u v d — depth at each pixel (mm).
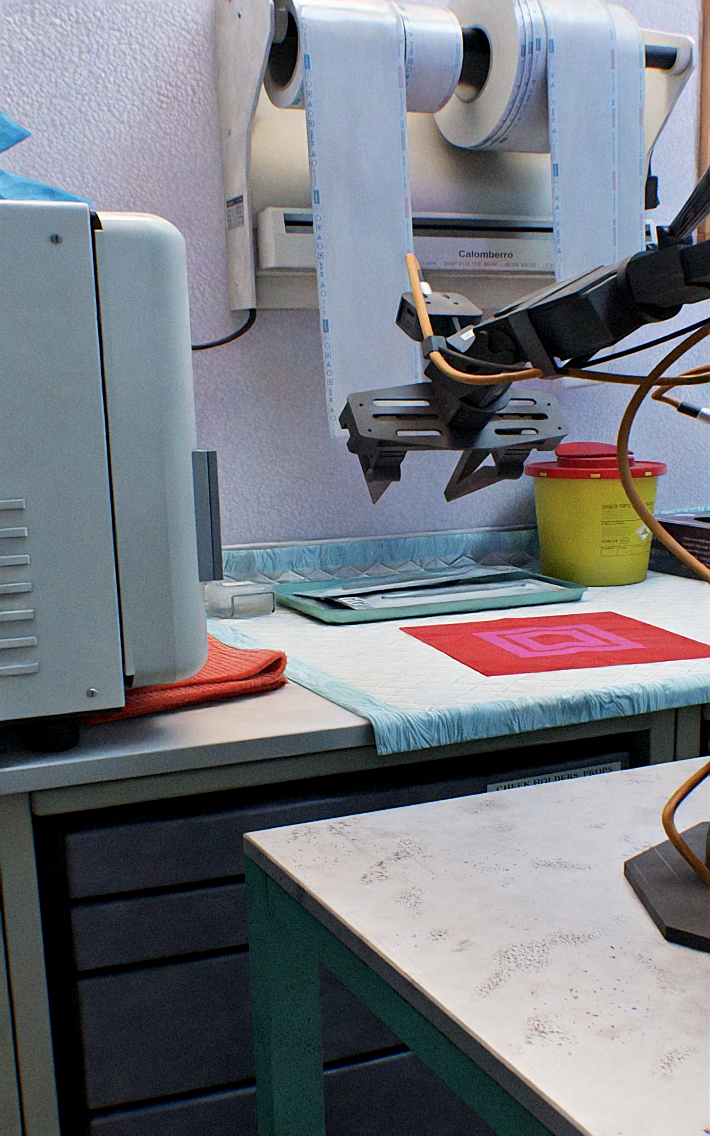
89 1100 883
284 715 919
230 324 1351
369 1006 655
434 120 1358
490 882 715
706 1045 540
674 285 678
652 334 1551
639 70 1247
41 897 872
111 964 867
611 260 1261
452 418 864
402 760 922
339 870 736
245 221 1271
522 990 590
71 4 1231
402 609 1246
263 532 1410
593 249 1246
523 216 1345
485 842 775
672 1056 532
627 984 594
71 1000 895
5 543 780
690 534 1455
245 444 1382
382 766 918
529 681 999
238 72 1241
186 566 831
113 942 864
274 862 753
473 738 921
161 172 1294
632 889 702
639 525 1409
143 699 918
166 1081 898
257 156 1277
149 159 1287
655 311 709
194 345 1325
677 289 678
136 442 801
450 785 935
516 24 1180
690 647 1105
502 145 1271
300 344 1384
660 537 691
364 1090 952
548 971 608
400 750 898
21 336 760
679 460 1602
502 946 636
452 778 941
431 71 1195
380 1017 644
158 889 880
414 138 1347
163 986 883
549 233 1353
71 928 857
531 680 1002
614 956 623
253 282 1280
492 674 1021
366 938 647
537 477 1427
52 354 769
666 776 894
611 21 1214
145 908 867
